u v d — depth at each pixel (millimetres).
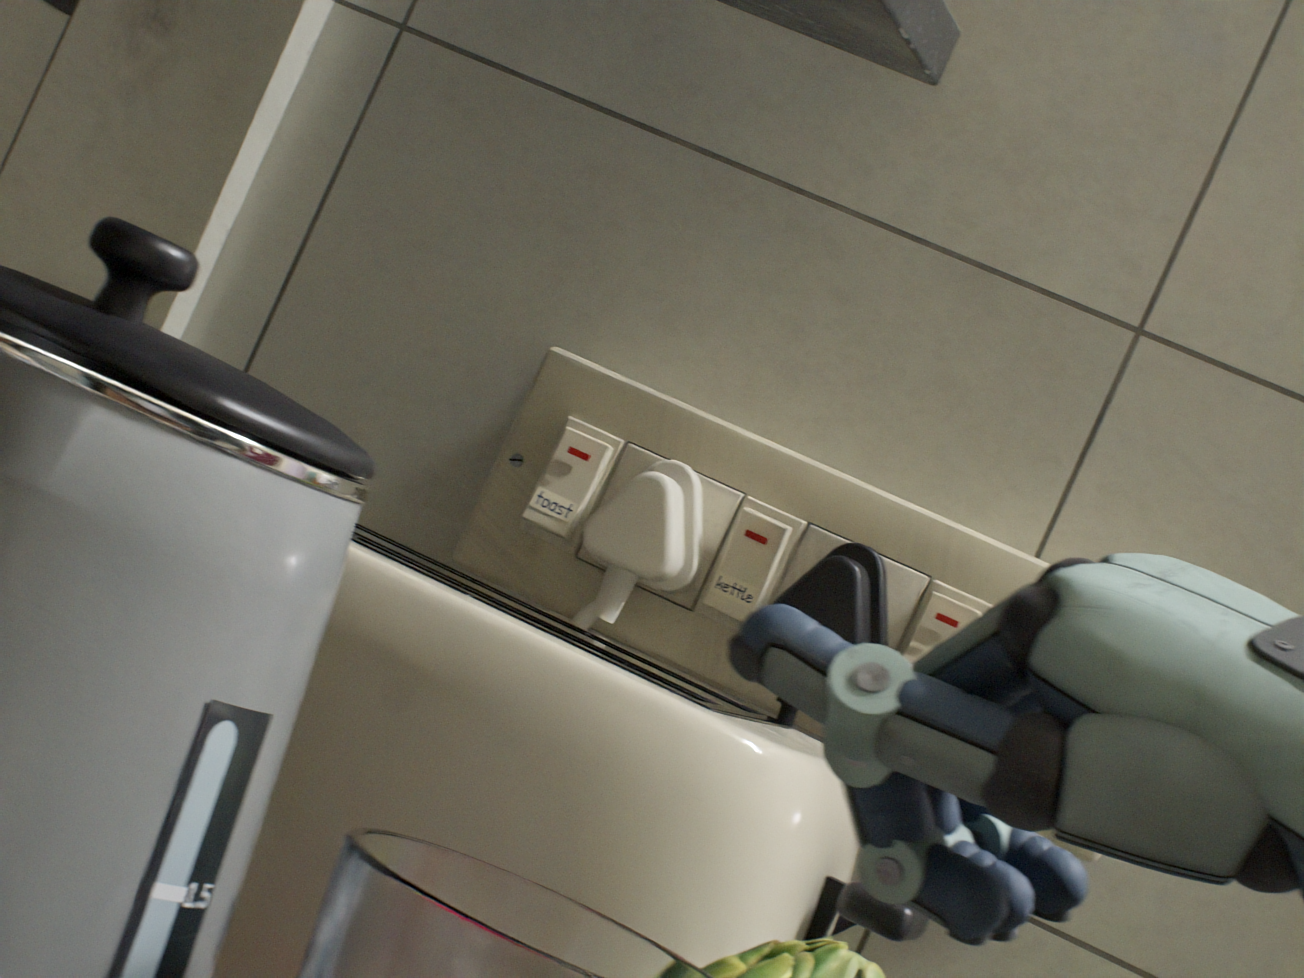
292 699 627
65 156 979
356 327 1092
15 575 573
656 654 1014
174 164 1050
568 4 1087
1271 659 464
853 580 970
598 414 1029
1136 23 1033
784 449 1012
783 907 795
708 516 1014
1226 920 986
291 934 784
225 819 610
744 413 1050
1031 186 1035
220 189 1089
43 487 574
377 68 1103
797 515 1007
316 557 616
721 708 817
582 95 1081
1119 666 465
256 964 785
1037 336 1027
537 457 1033
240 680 603
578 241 1074
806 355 1047
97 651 579
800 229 1054
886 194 1047
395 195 1095
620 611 1018
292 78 1106
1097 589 475
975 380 1031
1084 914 998
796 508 1007
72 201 995
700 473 1030
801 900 810
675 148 1069
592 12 1084
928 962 1009
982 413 1029
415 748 784
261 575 600
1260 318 1009
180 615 587
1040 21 1041
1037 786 463
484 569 1033
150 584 583
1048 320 1027
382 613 795
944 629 984
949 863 495
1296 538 996
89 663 578
